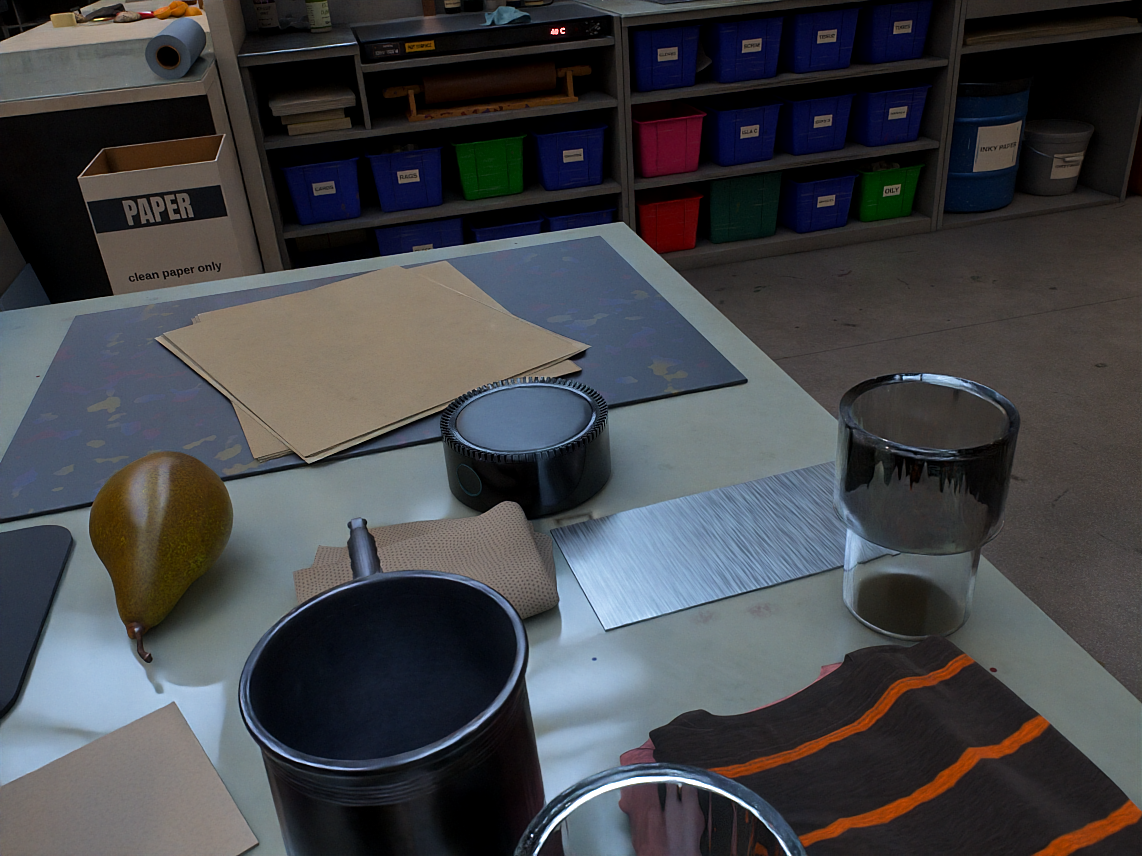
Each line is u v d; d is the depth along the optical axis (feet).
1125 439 7.662
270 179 10.161
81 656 1.729
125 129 8.289
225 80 9.524
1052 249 11.485
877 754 1.336
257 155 9.912
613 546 1.893
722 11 10.459
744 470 2.113
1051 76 13.616
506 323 2.870
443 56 10.041
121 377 2.771
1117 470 7.287
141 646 1.688
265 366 2.722
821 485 2.029
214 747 1.514
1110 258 11.094
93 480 2.258
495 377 2.549
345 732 1.139
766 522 1.926
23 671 1.686
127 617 1.727
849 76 11.172
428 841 0.895
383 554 1.817
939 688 1.413
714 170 11.406
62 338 3.112
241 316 3.083
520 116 10.492
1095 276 10.655
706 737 1.378
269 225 10.240
